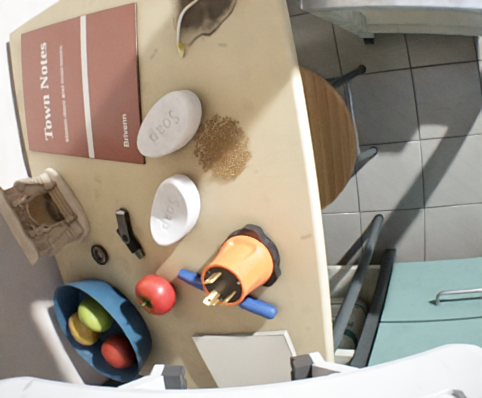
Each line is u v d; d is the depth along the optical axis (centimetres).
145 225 49.7
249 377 46.9
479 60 86.4
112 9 44.4
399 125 101.0
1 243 55.4
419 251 104.9
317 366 15.2
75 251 59.2
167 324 52.7
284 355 43.0
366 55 101.1
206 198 44.2
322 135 66.3
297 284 41.2
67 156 54.5
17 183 51.6
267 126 38.9
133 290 54.3
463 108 91.3
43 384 11.6
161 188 43.2
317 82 64.7
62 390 11.3
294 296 41.7
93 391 11.6
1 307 52.6
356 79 104.0
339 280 105.0
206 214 44.7
